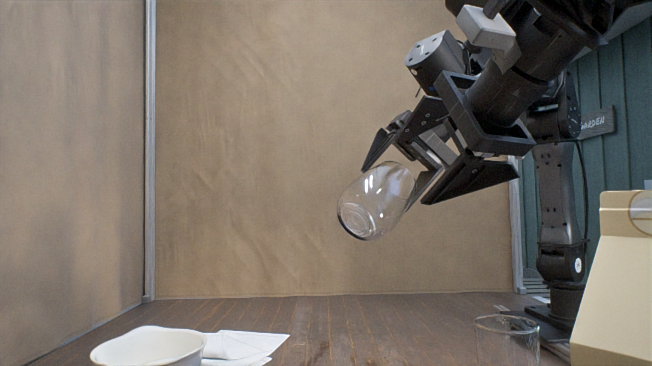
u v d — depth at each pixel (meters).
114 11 1.023
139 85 1.156
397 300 1.094
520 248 1.158
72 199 0.839
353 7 1.217
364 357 0.697
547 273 0.774
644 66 3.098
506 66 0.365
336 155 1.194
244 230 1.178
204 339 0.578
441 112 0.480
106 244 0.968
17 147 0.689
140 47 1.168
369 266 1.177
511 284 1.181
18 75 0.692
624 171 3.329
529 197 4.925
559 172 0.749
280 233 1.174
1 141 0.648
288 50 1.207
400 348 0.736
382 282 1.175
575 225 0.758
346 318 0.934
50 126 0.771
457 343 0.756
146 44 1.177
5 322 0.656
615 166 3.433
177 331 0.623
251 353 0.708
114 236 0.993
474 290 1.183
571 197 0.757
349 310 1.002
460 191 0.444
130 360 0.591
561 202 0.752
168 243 1.176
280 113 1.194
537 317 0.820
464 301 1.069
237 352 0.713
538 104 0.762
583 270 0.768
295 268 1.175
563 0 0.342
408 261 1.181
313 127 1.195
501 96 0.384
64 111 0.807
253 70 1.206
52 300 0.762
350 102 1.204
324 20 1.211
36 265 0.729
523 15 0.374
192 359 0.532
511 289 1.180
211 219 1.180
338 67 1.209
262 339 0.793
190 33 1.210
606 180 3.548
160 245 1.174
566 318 0.756
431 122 0.490
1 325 0.646
